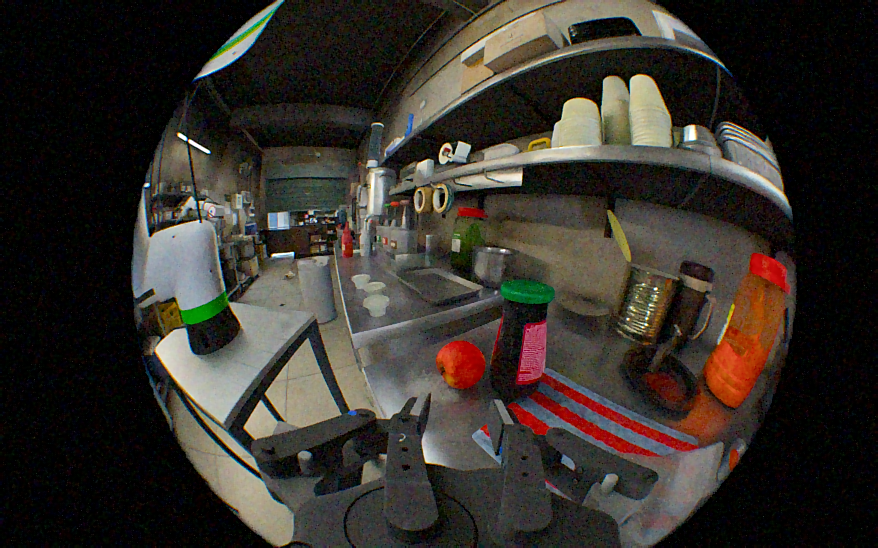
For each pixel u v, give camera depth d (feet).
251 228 8.535
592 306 1.605
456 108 1.733
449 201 1.845
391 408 0.627
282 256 13.608
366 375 0.781
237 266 6.342
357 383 3.419
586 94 1.051
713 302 0.639
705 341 0.855
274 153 10.280
